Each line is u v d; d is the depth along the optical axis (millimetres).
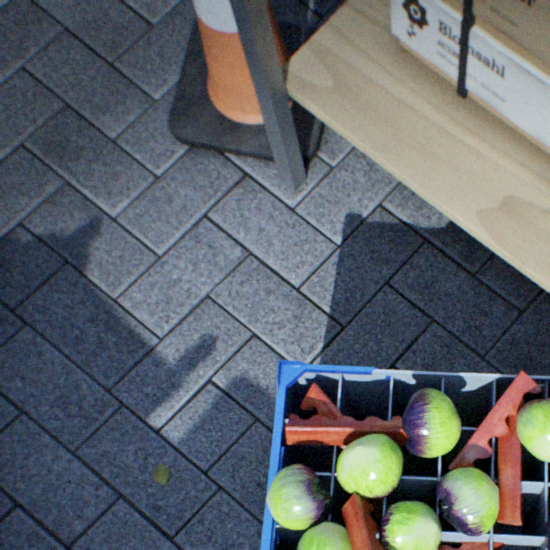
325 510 1012
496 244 1180
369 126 1237
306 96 1252
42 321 1393
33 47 1545
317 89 1256
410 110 1244
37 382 1362
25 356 1375
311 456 1234
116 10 1569
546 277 1164
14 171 1474
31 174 1473
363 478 992
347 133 1235
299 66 1267
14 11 1566
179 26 1559
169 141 1492
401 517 970
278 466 1051
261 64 1181
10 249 1431
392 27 1243
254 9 1105
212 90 1482
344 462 1003
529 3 1019
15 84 1524
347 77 1261
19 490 1314
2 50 1543
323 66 1267
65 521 1298
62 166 1477
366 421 1052
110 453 1328
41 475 1320
